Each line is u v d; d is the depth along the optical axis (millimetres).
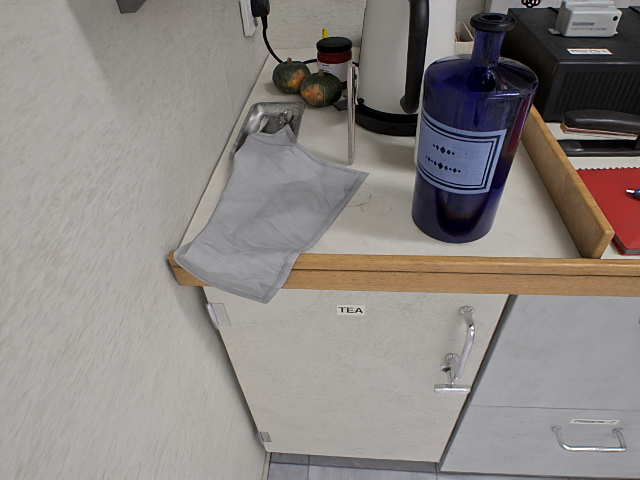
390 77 603
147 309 426
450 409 716
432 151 405
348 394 706
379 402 717
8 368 252
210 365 613
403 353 604
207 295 546
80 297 321
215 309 565
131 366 396
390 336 577
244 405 802
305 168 581
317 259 442
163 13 445
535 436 768
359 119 667
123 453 382
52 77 285
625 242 439
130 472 393
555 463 855
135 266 402
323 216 512
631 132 552
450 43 590
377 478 963
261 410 779
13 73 251
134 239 399
